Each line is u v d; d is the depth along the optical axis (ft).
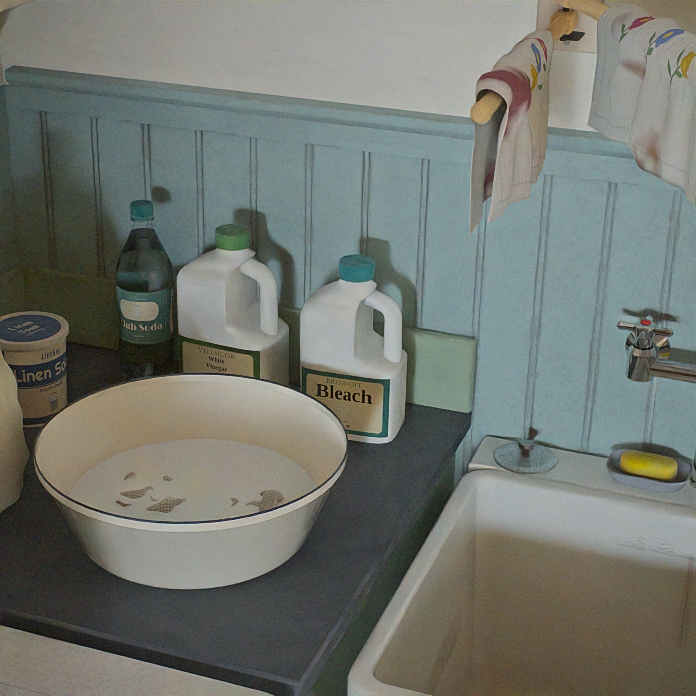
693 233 5.834
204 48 6.266
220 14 6.176
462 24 5.824
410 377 6.480
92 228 6.841
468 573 6.169
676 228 5.859
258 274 6.175
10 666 4.710
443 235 6.223
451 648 6.022
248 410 5.863
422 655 5.566
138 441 5.822
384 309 6.013
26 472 5.884
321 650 4.836
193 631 4.908
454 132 5.936
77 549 5.363
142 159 6.596
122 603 5.050
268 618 4.986
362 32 5.986
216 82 6.310
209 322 6.222
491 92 4.377
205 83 6.331
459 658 6.188
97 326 6.974
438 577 5.670
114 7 6.339
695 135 4.370
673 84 4.505
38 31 6.520
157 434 5.857
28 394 6.164
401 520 5.611
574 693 6.388
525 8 5.710
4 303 6.872
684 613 6.071
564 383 6.301
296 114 6.154
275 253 6.548
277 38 6.128
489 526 6.245
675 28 4.608
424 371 6.442
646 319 5.858
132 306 6.407
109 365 6.841
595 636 6.258
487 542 6.273
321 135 6.193
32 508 5.626
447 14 5.830
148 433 5.842
